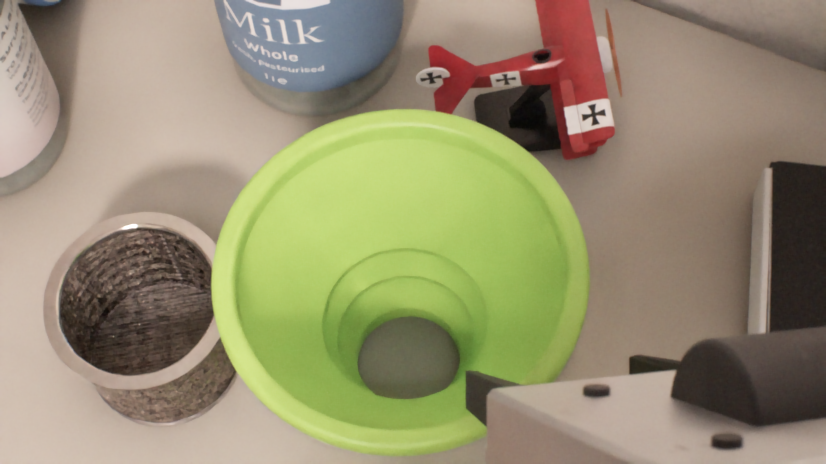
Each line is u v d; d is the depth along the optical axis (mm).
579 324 479
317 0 555
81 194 625
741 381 257
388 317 586
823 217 566
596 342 581
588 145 546
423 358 581
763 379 257
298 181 524
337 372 525
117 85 653
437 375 577
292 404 469
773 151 621
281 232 524
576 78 561
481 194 530
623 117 633
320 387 503
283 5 556
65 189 626
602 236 604
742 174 616
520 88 633
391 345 584
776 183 574
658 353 577
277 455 563
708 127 628
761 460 228
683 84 640
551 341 477
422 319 589
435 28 660
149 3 675
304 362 512
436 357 581
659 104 635
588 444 251
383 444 461
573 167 621
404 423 487
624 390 291
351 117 523
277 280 521
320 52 589
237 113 642
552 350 474
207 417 572
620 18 659
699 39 652
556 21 590
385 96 643
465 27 660
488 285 537
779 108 632
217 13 670
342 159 529
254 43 591
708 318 584
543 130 620
